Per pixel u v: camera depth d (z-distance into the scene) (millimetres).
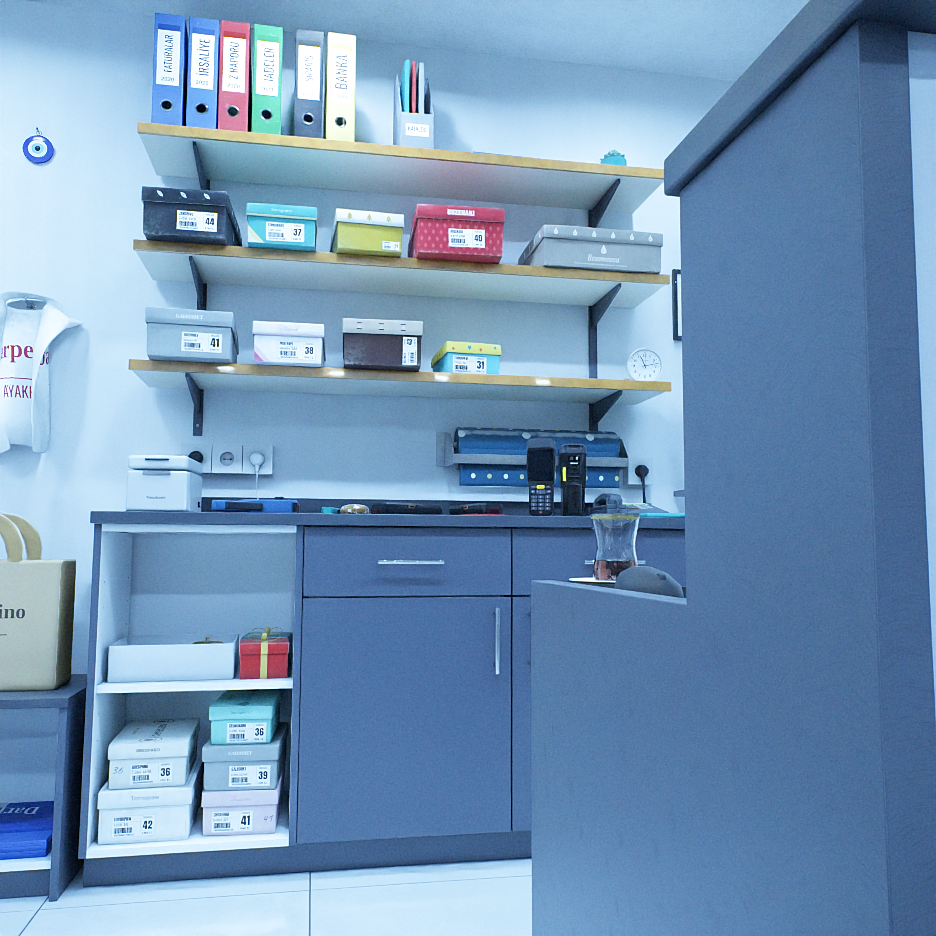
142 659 2145
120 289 2546
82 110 2572
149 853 2062
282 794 2408
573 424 2763
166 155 2449
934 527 437
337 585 2196
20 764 2388
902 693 422
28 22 2566
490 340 2738
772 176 529
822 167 477
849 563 445
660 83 2925
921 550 430
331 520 2186
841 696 450
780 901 504
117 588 2290
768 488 525
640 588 863
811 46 477
